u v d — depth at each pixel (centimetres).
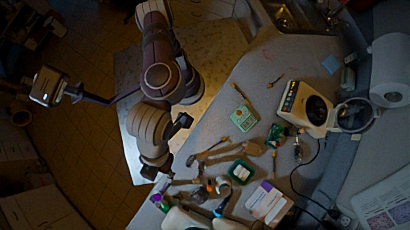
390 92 21.5
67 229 95.4
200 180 46.4
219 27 66.3
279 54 50.6
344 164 35.2
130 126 12.5
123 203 133.9
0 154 87.7
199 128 48.9
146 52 13.4
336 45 49.5
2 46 192.2
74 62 167.3
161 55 12.7
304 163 44.1
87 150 145.5
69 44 175.9
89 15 182.3
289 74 49.2
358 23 40.2
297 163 44.4
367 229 16.6
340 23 49.0
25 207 76.1
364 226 17.7
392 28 28.1
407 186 13.1
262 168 45.4
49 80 19.4
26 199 82.9
